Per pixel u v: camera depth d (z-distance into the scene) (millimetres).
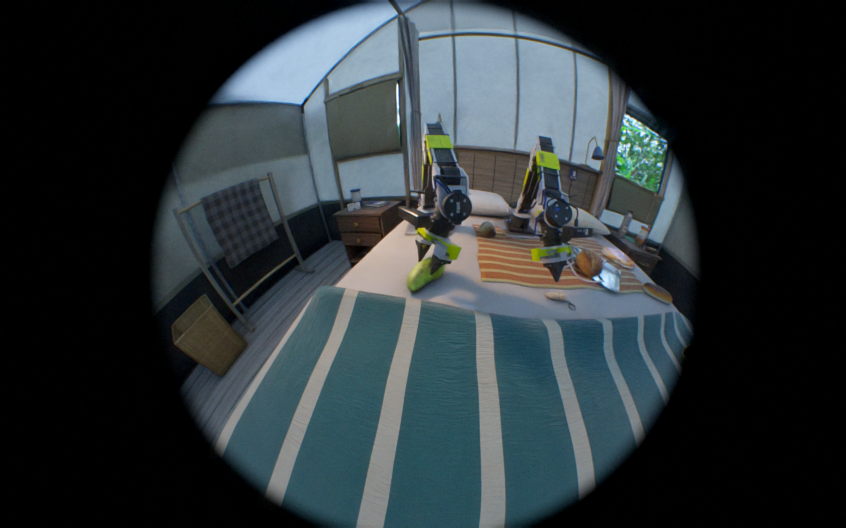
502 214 908
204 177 515
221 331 586
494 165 1093
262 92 588
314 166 1524
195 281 591
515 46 503
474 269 526
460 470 135
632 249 684
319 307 363
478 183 1212
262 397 188
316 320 346
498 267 527
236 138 638
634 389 145
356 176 1519
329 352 291
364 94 940
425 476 131
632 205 809
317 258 1747
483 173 1154
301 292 1264
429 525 70
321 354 286
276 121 911
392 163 1362
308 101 1051
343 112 1049
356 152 1298
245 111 585
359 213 1147
